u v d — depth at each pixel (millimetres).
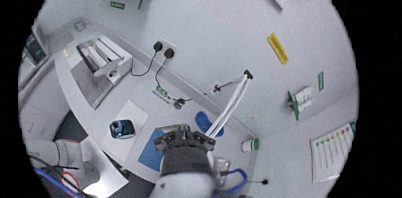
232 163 547
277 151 433
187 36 385
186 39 399
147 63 569
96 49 360
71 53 250
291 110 350
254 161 575
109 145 282
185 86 587
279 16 127
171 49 455
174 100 583
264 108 470
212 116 666
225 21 270
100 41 337
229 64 406
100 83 342
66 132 379
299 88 243
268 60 289
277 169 313
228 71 434
